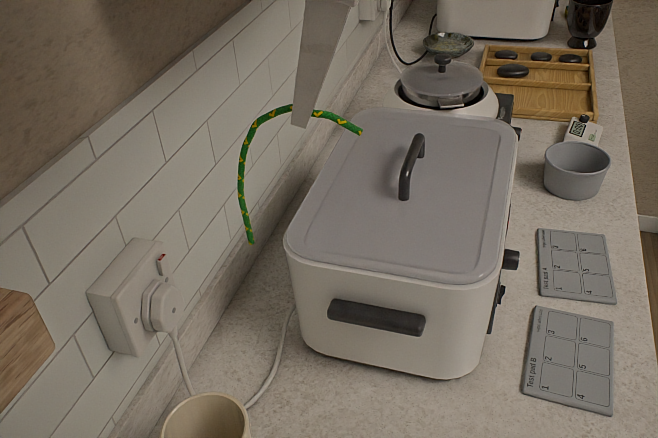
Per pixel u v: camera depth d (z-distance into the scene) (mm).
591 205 1008
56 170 511
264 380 761
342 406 725
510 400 719
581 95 1299
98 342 601
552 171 1009
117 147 585
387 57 1535
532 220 985
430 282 635
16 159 478
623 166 1093
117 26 572
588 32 1464
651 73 1980
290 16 957
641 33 1917
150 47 626
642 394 717
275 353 795
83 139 538
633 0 1868
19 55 467
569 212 996
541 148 1156
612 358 751
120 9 572
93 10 537
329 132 1221
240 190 459
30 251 496
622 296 842
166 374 724
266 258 946
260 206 952
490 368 757
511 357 769
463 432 689
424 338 688
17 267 485
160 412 724
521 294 855
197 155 736
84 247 560
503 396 724
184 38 685
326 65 371
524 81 1339
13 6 455
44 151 505
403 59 1519
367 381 752
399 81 1126
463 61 1490
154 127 640
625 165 1095
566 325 796
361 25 1369
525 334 798
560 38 1568
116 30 571
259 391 738
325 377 760
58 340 545
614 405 707
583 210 999
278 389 749
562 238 934
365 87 1406
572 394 712
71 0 510
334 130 1254
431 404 721
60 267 533
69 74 520
